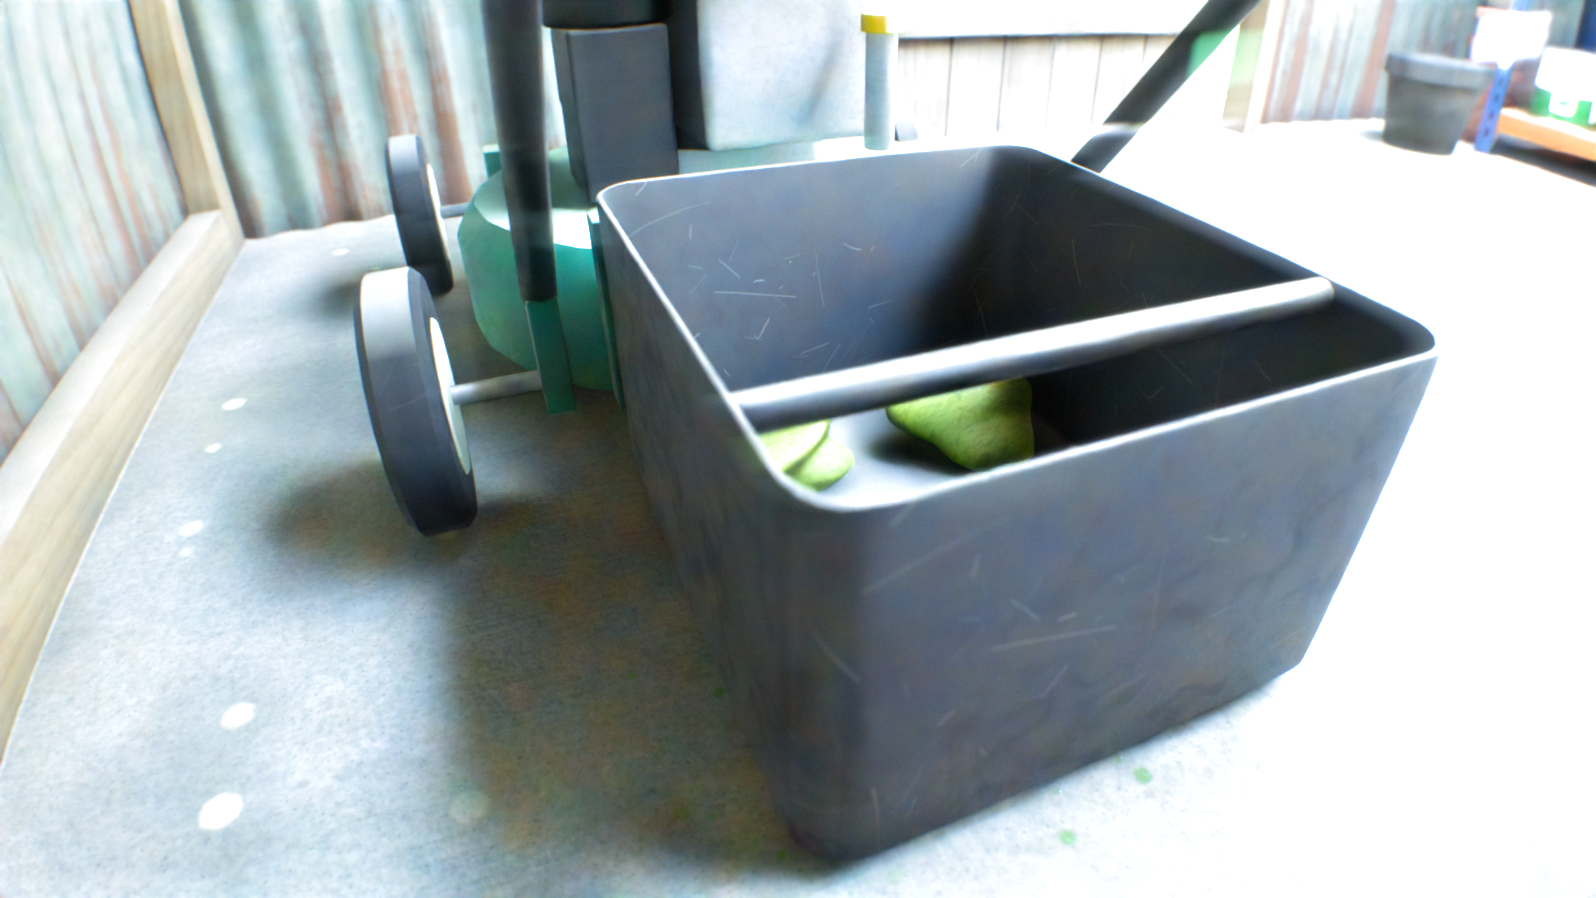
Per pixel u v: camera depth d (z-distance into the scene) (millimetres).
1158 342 363
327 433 687
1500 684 448
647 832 384
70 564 527
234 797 389
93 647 470
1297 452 323
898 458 609
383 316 478
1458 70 1524
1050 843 378
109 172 826
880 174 581
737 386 625
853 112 709
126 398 673
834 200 577
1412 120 1632
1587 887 335
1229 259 455
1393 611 503
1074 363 349
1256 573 362
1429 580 527
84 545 553
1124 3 1528
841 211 583
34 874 337
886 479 587
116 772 395
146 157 914
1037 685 333
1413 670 461
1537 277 1033
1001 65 1517
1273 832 378
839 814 331
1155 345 364
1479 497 606
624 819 389
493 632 494
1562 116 1550
